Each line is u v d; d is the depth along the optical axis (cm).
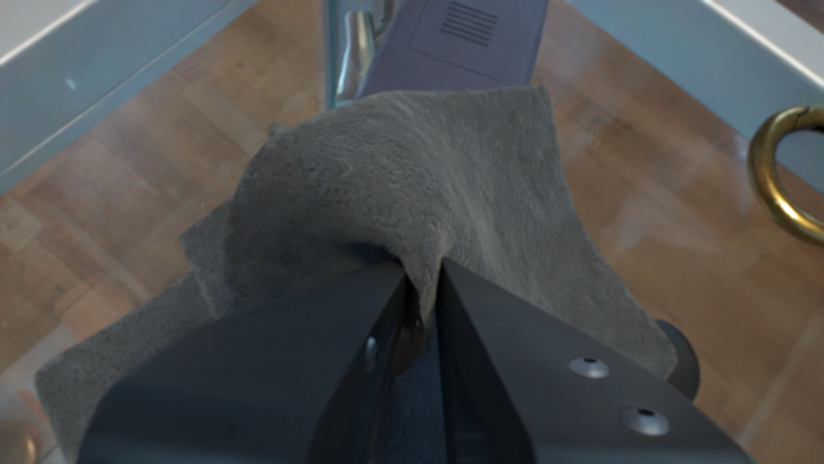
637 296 116.3
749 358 114.2
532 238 18.5
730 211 124.1
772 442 109.5
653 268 118.5
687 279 118.4
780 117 21.6
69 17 21.3
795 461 108.7
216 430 5.7
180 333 16.7
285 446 5.6
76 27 21.7
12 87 21.4
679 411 6.5
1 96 21.3
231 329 7.6
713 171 126.9
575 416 6.3
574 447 5.8
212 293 16.6
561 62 132.5
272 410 5.9
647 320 19.0
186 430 5.6
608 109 129.6
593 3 27.7
